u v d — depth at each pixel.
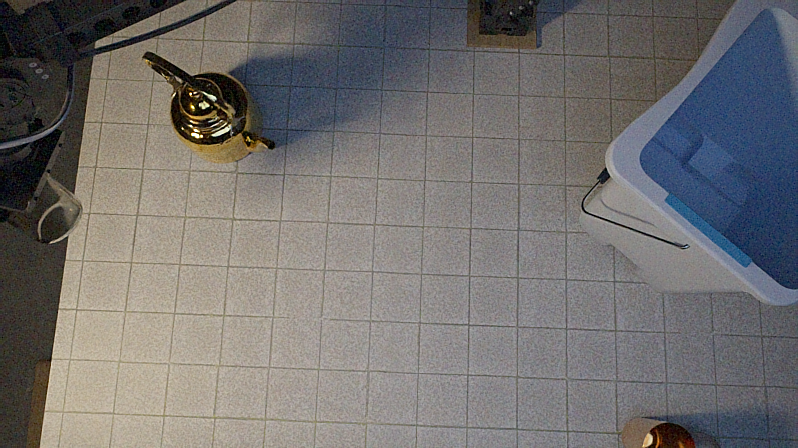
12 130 0.585
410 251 1.018
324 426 0.968
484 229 1.026
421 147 1.051
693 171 1.011
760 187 1.003
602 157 1.051
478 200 1.035
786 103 0.840
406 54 1.081
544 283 1.011
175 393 0.974
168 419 0.967
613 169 0.698
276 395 0.975
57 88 1.873
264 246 1.018
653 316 1.003
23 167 0.642
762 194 0.991
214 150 0.969
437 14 1.095
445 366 0.986
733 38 0.726
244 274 1.009
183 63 1.074
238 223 1.024
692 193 1.021
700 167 1.001
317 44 1.083
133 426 0.965
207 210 1.028
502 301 1.005
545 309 1.004
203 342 0.989
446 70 1.076
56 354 0.983
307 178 1.039
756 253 0.844
